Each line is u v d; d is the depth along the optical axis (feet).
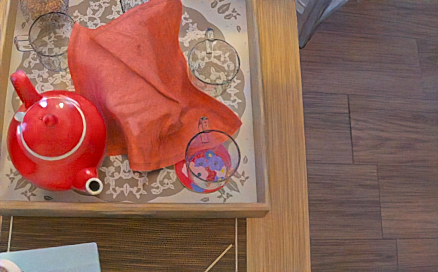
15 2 3.249
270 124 3.303
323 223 4.690
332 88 5.103
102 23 3.341
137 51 2.996
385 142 4.995
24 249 2.906
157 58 3.227
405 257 4.674
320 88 5.088
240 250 3.043
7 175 2.984
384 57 5.280
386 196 4.831
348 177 4.846
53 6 3.145
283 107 3.347
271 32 3.502
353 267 4.598
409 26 5.438
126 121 2.876
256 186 3.127
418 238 4.742
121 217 3.014
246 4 3.474
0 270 2.081
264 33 3.494
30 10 3.197
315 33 5.269
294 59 3.460
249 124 3.241
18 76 2.725
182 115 3.166
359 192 4.814
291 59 3.457
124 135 2.940
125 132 2.902
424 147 5.027
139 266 2.953
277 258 3.057
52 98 2.756
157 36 3.177
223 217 3.072
